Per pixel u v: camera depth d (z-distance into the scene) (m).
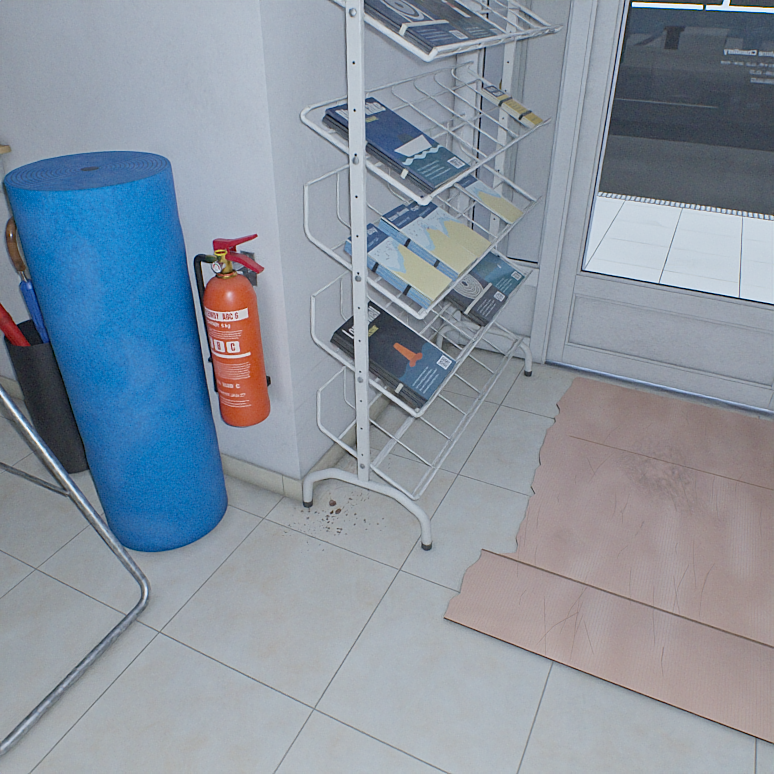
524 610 1.644
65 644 1.560
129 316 1.445
